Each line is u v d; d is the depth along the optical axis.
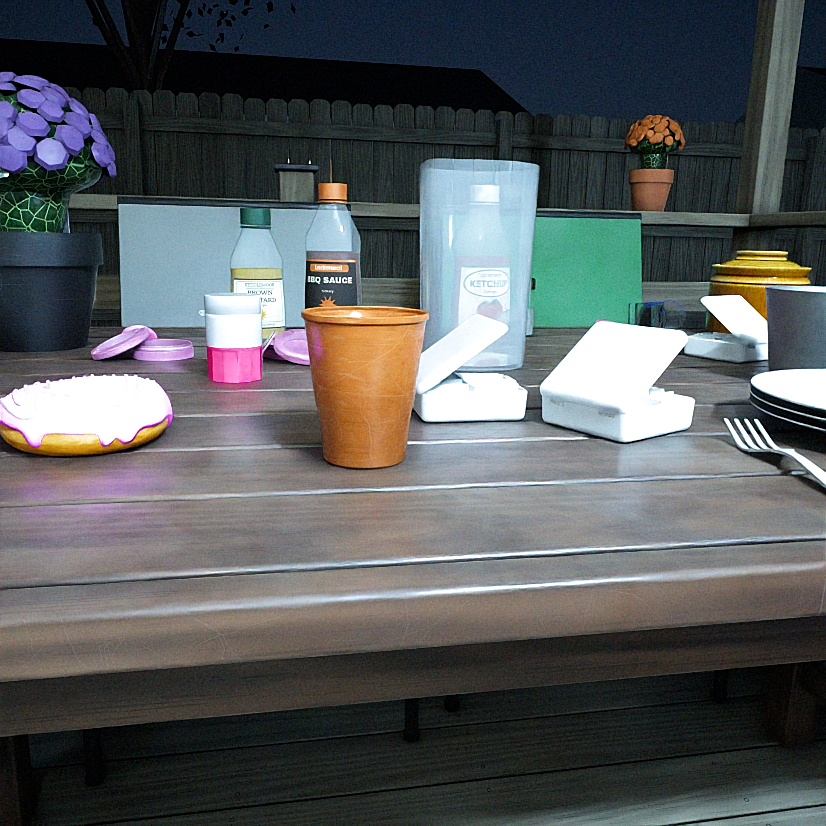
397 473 0.430
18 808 1.105
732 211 5.923
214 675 0.364
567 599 0.300
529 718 1.427
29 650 0.264
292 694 0.374
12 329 0.827
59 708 0.353
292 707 0.375
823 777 1.280
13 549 0.315
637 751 1.336
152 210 1.587
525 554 0.326
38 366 0.751
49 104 0.781
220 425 0.531
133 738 1.341
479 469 0.441
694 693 1.513
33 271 0.808
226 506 0.371
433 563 0.318
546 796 1.222
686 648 0.412
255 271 0.948
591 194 5.685
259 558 0.312
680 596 0.309
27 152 0.761
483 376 0.607
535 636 0.301
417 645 0.292
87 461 0.440
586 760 1.309
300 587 0.287
